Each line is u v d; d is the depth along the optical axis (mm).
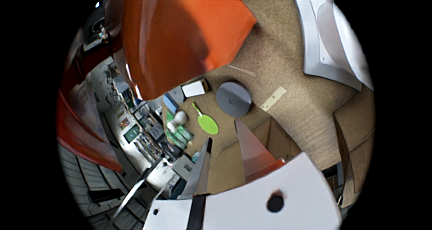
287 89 170
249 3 100
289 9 69
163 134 3440
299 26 81
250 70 195
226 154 365
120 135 4271
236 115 272
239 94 228
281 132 213
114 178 2465
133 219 1441
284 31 106
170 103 434
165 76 62
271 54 149
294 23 84
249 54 174
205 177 100
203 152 133
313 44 77
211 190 237
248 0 96
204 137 489
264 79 189
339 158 125
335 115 104
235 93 233
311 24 56
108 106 4249
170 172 4858
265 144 175
